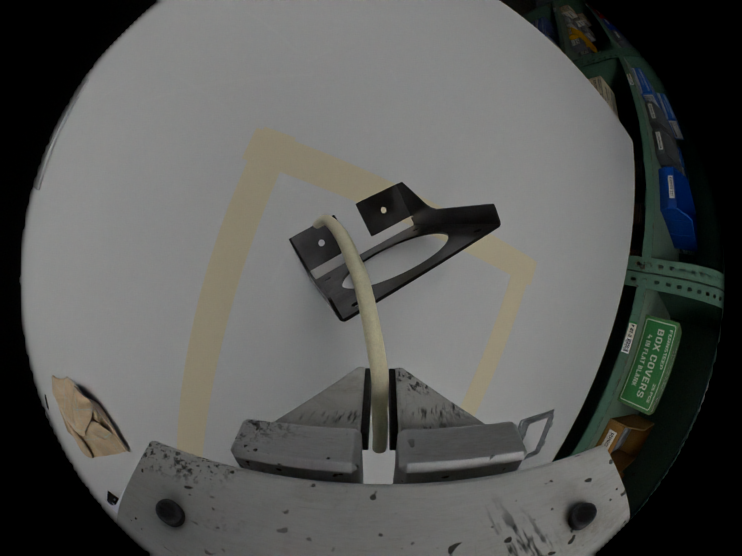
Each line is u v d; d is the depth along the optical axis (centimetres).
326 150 28.2
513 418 41.8
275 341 29.2
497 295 36.8
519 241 37.0
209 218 25.6
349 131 28.6
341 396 7.7
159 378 25.5
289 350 29.7
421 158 31.3
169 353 25.7
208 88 23.2
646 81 38.7
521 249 37.3
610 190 44.3
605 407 47.3
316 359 30.7
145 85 20.2
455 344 35.7
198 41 21.1
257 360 28.8
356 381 8.6
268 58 24.6
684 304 42.9
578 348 45.3
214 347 27.2
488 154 33.9
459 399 37.3
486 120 33.3
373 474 35.1
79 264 20.7
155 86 20.8
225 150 25.1
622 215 46.8
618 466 43.4
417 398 7.6
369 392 8.5
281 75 25.4
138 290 24.0
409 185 31.3
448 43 30.3
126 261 23.1
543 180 37.4
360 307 9.1
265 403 29.6
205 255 26.0
